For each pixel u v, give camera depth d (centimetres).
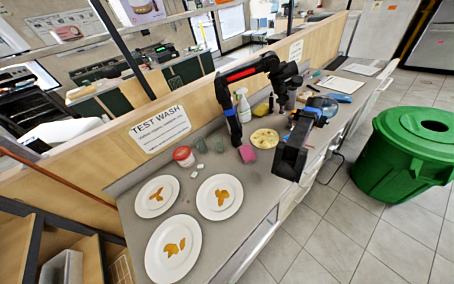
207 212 67.1
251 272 119.5
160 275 53.9
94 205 78.7
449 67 248.8
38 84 274.8
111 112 237.9
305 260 119.3
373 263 112.0
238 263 84.2
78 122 164.2
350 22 320.8
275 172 46.4
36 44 286.3
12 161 286.8
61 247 77.3
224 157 90.3
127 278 91.9
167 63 261.9
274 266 119.8
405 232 121.5
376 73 145.2
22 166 56.9
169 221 66.9
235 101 112.8
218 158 90.5
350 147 186.8
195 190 77.7
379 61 161.3
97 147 68.0
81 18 306.4
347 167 168.8
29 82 280.8
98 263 71.4
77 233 79.5
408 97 234.1
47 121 296.3
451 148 89.4
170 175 84.8
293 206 129.1
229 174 81.3
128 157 79.1
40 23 278.4
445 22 233.3
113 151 73.1
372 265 111.4
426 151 92.4
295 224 137.9
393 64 147.2
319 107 61.8
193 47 317.3
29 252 50.3
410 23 267.5
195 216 68.3
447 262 106.4
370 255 115.3
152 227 68.0
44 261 74.9
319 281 110.0
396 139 102.5
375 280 105.9
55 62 310.6
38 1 267.9
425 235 118.3
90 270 69.8
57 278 68.7
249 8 537.5
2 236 54.5
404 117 110.9
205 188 75.8
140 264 58.7
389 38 282.2
